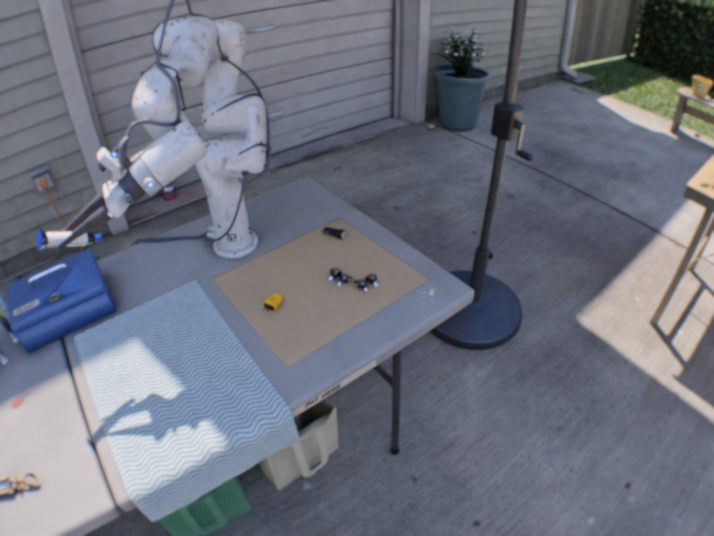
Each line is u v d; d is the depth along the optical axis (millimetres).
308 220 1322
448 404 1650
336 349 941
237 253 1191
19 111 1928
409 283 1095
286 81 3092
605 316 1960
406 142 3465
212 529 1216
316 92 3291
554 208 2692
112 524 1272
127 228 2630
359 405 1663
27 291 960
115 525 1271
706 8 4782
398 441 1456
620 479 1340
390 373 1775
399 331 975
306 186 1480
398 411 1343
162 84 723
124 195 718
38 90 1939
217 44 944
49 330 937
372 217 2648
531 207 2703
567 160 3221
